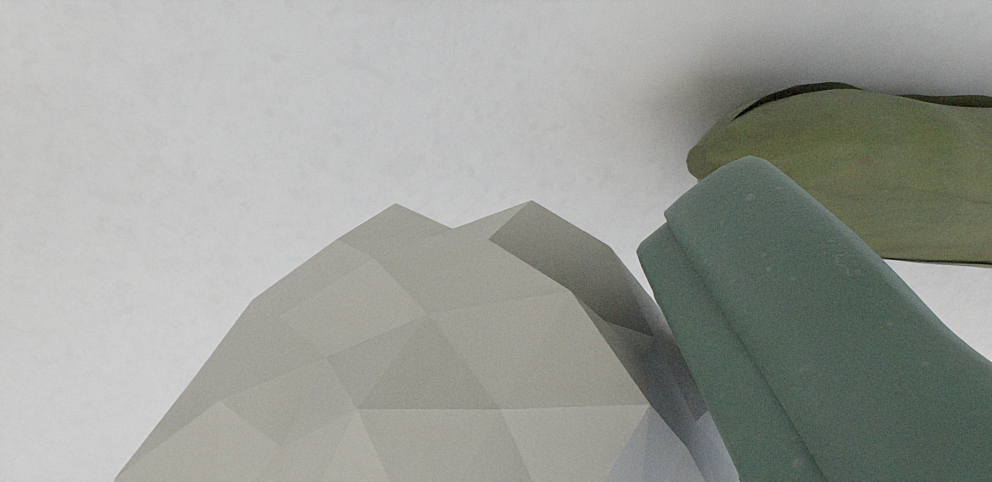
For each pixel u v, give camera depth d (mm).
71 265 146
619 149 149
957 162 119
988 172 122
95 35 120
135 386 167
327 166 141
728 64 141
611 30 133
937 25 143
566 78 138
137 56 123
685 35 136
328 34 126
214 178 139
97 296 151
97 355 160
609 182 153
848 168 113
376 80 132
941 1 140
